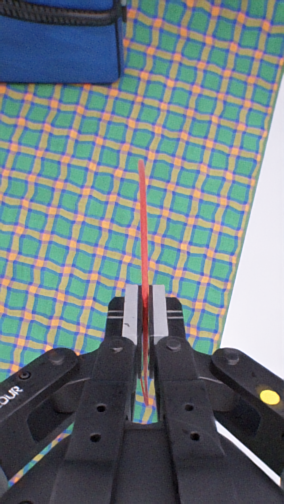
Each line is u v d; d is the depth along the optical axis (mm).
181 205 438
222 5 438
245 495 83
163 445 92
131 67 433
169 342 119
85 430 88
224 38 439
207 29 438
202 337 441
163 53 435
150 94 434
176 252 438
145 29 433
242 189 442
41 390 103
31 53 371
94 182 432
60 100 428
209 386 117
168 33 435
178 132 437
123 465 87
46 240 429
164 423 98
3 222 426
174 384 100
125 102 433
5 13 338
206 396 97
